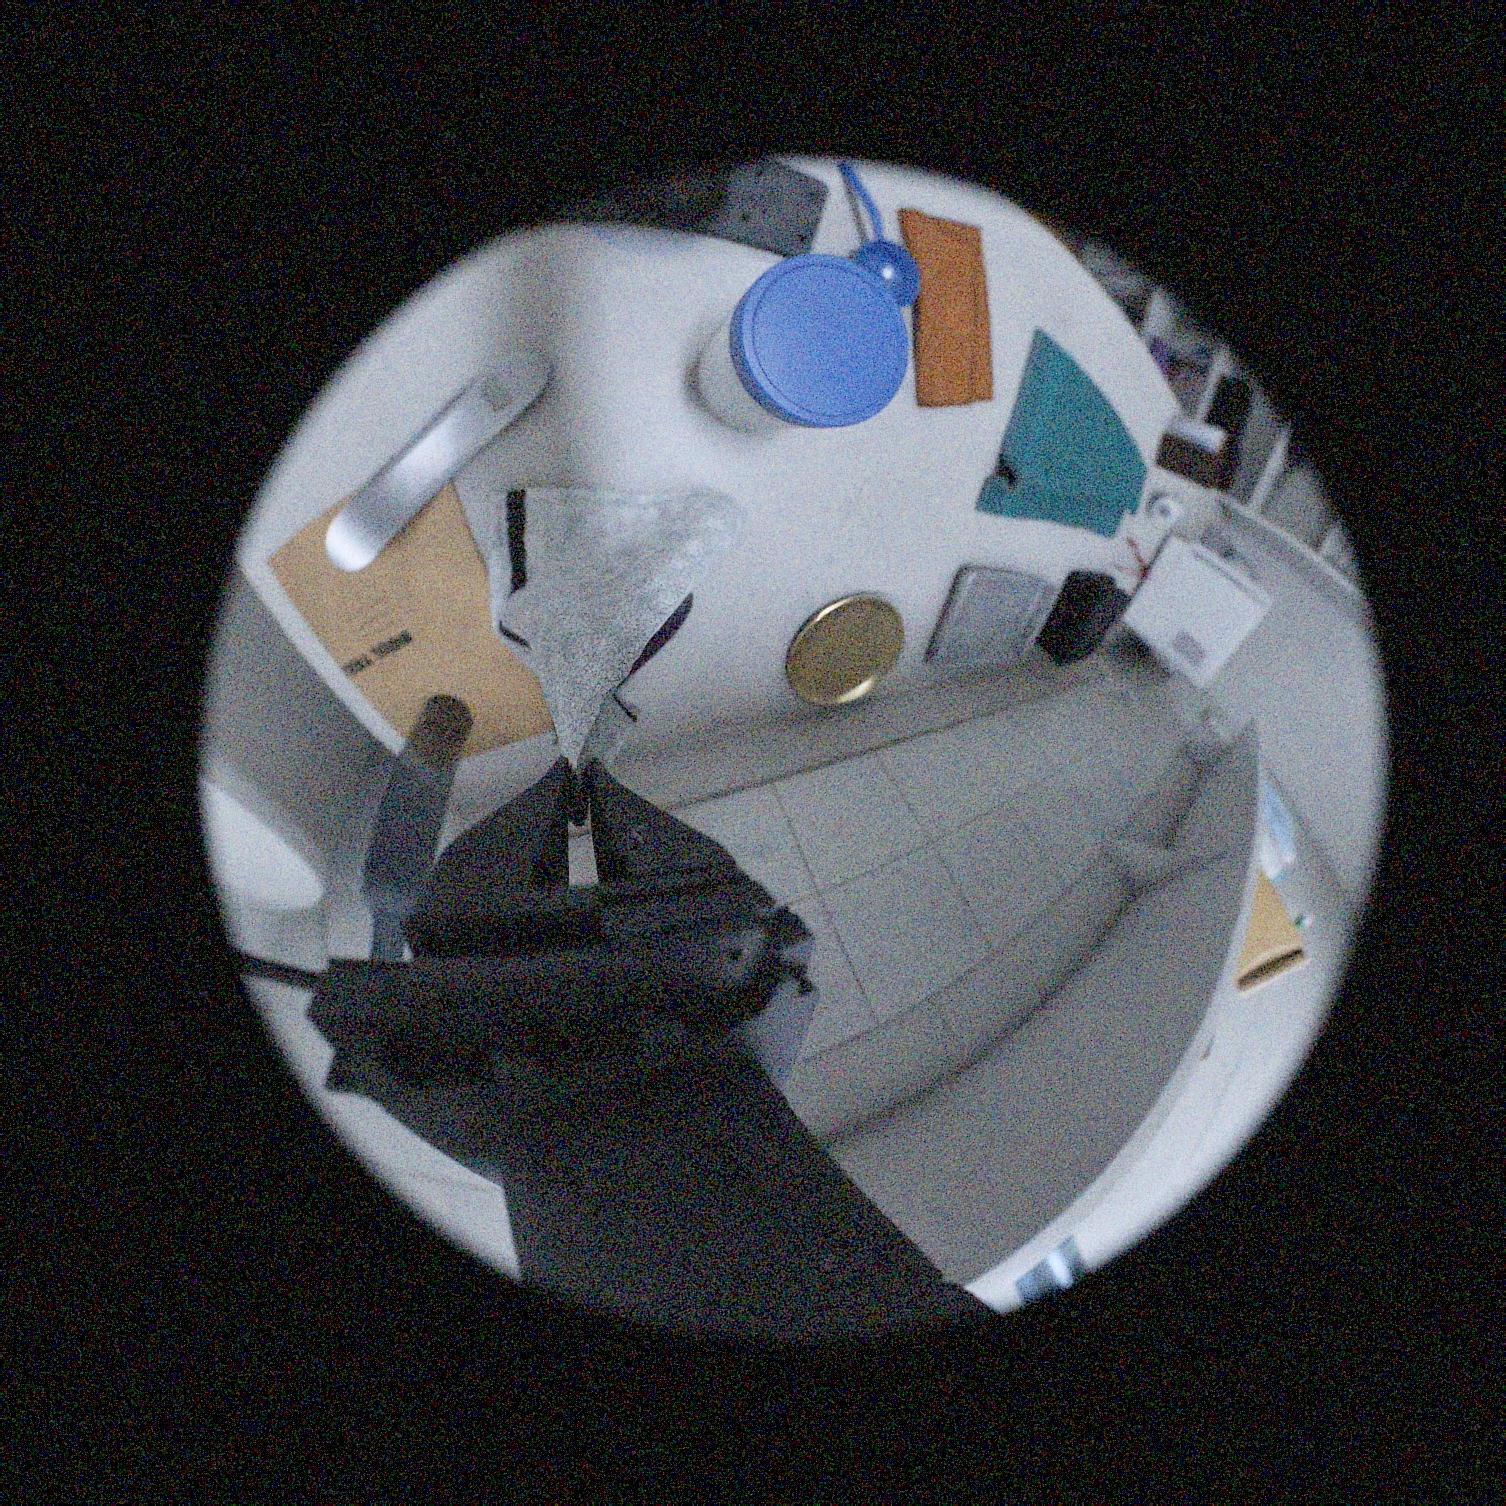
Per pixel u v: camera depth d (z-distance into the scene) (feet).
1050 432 0.683
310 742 0.430
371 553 0.274
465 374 0.207
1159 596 1.571
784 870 1.097
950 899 1.040
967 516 0.963
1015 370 0.502
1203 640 1.320
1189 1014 0.264
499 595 0.604
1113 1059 0.333
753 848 1.142
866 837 1.189
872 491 0.812
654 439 0.526
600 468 0.528
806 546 0.906
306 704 0.405
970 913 1.004
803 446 0.654
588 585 0.471
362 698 0.531
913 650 1.473
